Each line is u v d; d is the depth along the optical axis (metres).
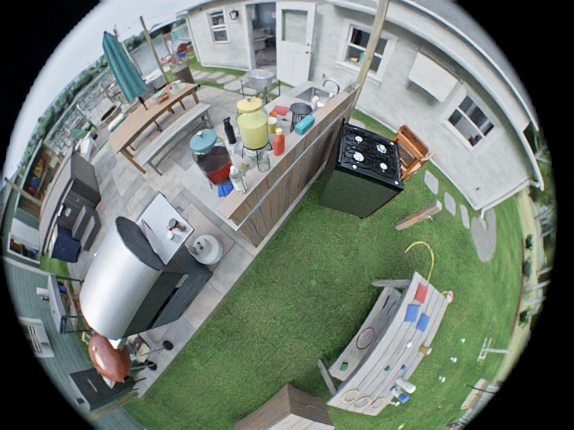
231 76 3.335
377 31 0.710
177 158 2.348
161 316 1.079
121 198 2.131
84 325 1.240
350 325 1.533
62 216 1.293
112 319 0.573
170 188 2.155
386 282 1.411
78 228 1.575
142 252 0.771
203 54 3.357
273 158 0.891
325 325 1.559
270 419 0.811
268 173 0.861
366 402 0.653
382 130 2.567
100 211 2.058
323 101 1.659
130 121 1.802
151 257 0.824
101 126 3.052
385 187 1.261
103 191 2.209
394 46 1.193
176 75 2.456
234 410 1.108
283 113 1.325
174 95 1.924
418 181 2.171
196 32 2.510
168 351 1.392
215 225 1.961
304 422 0.708
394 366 0.761
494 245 1.703
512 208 2.056
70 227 1.545
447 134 1.698
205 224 1.965
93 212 1.898
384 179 1.199
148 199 2.103
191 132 2.365
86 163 2.131
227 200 0.807
